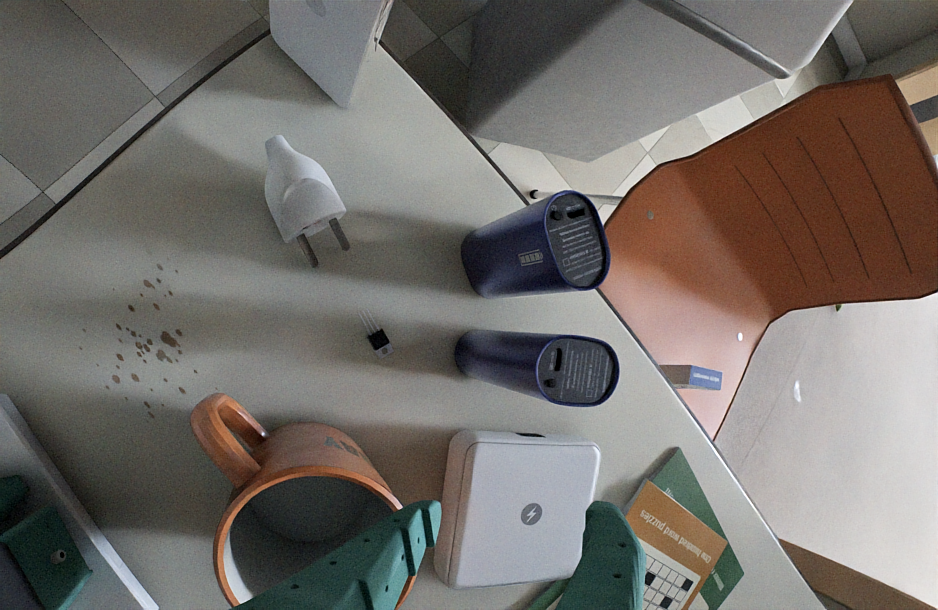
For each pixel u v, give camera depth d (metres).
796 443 1.619
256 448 0.214
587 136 1.011
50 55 0.728
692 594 0.361
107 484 0.206
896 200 0.502
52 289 0.195
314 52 0.215
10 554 0.135
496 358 0.225
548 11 0.694
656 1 0.512
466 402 0.285
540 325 0.303
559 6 0.660
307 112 0.246
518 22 0.804
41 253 0.193
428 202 0.274
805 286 0.704
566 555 0.278
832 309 1.717
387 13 0.162
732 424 1.441
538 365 0.191
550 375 0.193
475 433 0.266
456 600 0.283
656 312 0.709
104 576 0.195
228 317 0.233
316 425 0.237
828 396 1.717
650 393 0.340
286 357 0.245
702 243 0.743
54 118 0.733
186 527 0.222
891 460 2.038
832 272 0.649
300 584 0.075
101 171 0.204
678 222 0.722
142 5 0.785
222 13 0.848
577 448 0.281
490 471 0.257
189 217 0.224
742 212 0.686
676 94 0.763
